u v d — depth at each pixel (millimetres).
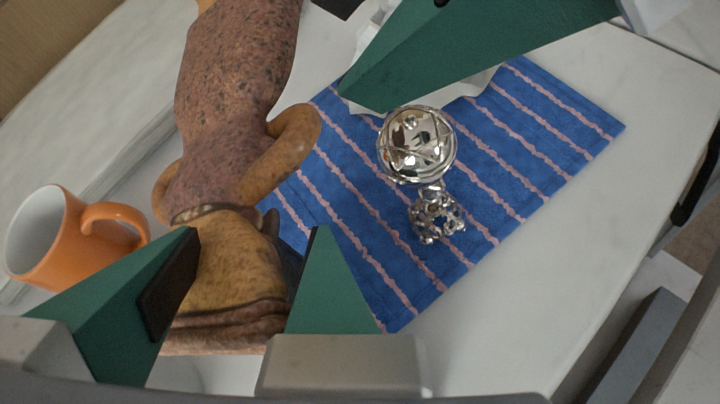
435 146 187
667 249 903
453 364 247
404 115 193
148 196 380
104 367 66
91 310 66
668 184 261
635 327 640
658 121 284
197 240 107
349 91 82
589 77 317
